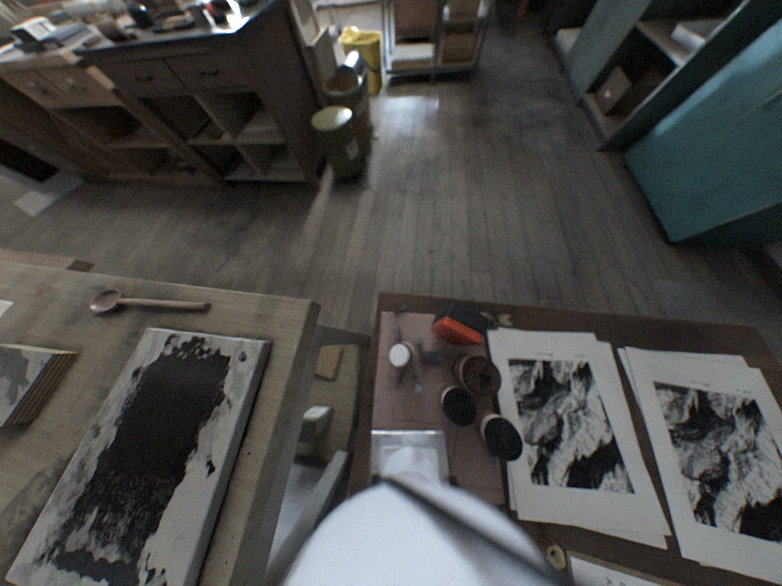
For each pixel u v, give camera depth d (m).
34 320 0.308
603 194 1.339
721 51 0.979
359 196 1.545
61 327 0.298
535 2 2.996
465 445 0.374
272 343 0.259
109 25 0.825
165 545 0.169
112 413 0.220
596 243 1.187
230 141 1.279
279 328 0.267
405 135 1.834
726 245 1.047
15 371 0.250
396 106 2.068
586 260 1.147
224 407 0.213
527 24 2.670
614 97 1.462
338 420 0.737
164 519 0.176
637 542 0.303
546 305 1.058
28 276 0.352
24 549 0.174
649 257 1.119
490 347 0.443
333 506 0.562
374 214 1.450
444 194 1.472
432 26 2.531
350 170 1.496
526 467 0.351
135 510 0.181
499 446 0.291
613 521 0.313
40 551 0.173
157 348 0.250
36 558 0.171
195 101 1.380
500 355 0.434
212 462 0.192
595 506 0.322
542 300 1.071
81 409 0.243
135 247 1.528
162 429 0.209
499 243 1.249
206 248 1.456
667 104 1.199
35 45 0.926
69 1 1.172
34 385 0.243
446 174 1.561
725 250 1.095
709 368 0.388
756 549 0.286
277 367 0.245
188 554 0.165
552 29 2.368
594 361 0.412
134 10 0.876
